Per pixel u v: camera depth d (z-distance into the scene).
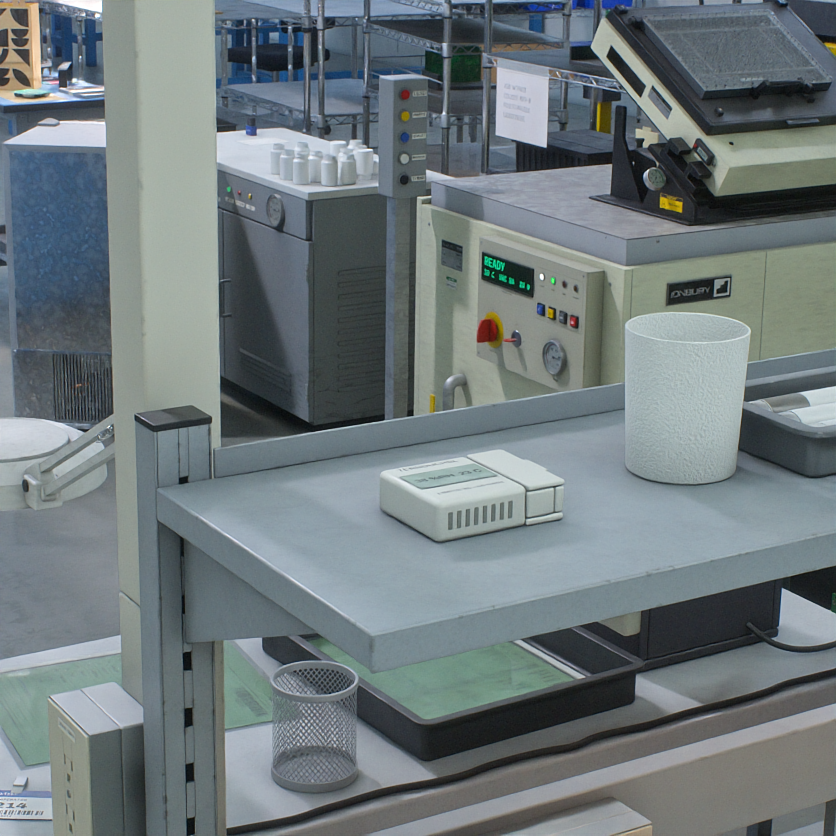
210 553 1.207
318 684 1.914
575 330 4.148
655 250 4.113
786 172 4.268
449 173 6.841
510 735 1.971
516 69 6.184
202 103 1.273
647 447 1.286
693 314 1.326
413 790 1.868
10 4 6.744
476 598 1.094
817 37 4.615
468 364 4.608
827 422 1.320
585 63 6.028
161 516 1.264
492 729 1.956
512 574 1.130
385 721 1.969
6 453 1.910
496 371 4.511
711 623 2.158
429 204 4.689
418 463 1.320
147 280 1.285
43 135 5.850
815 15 4.870
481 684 2.079
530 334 4.293
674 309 4.145
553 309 4.206
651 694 2.079
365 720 2.003
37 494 1.855
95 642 2.188
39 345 5.861
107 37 1.276
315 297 5.774
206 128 1.279
